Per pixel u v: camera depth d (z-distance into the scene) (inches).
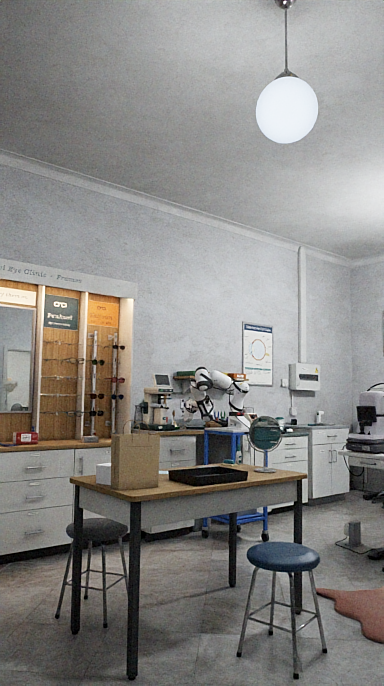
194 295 204.20
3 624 99.95
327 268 262.36
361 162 159.90
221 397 209.87
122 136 146.57
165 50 109.38
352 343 271.52
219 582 125.88
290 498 108.10
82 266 173.37
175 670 84.30
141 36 105.11
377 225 217.47
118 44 107.65
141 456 89.55
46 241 165.64
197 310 204.69
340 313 267.06
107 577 127.96
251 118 135.93
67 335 166.54
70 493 146.82
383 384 237.06
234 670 84.56
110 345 176.52
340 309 267.30
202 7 96.82
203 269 208.15
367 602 112.01
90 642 93.51
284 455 205.35
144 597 115.51
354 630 99.95
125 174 171.90
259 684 80.38
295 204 195.93
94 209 177.72
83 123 139.71
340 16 98.32
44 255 164.90
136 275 187.14
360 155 155.30
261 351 226.47
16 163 160.22
